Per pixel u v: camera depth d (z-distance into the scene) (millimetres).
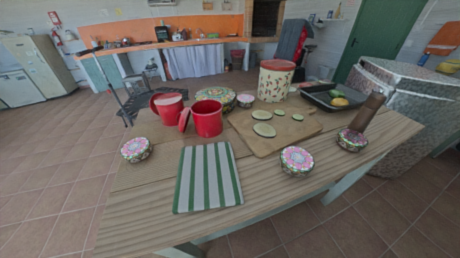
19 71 2402
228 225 274
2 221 875
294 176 331
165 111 483
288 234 894
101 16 2825
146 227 256
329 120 536
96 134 1843
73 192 1135
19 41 2134
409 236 776
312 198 1087
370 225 879
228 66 4351
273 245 848
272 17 3794
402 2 1429
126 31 3177
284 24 2425
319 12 2580
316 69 2839
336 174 340
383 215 918
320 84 741
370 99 374
